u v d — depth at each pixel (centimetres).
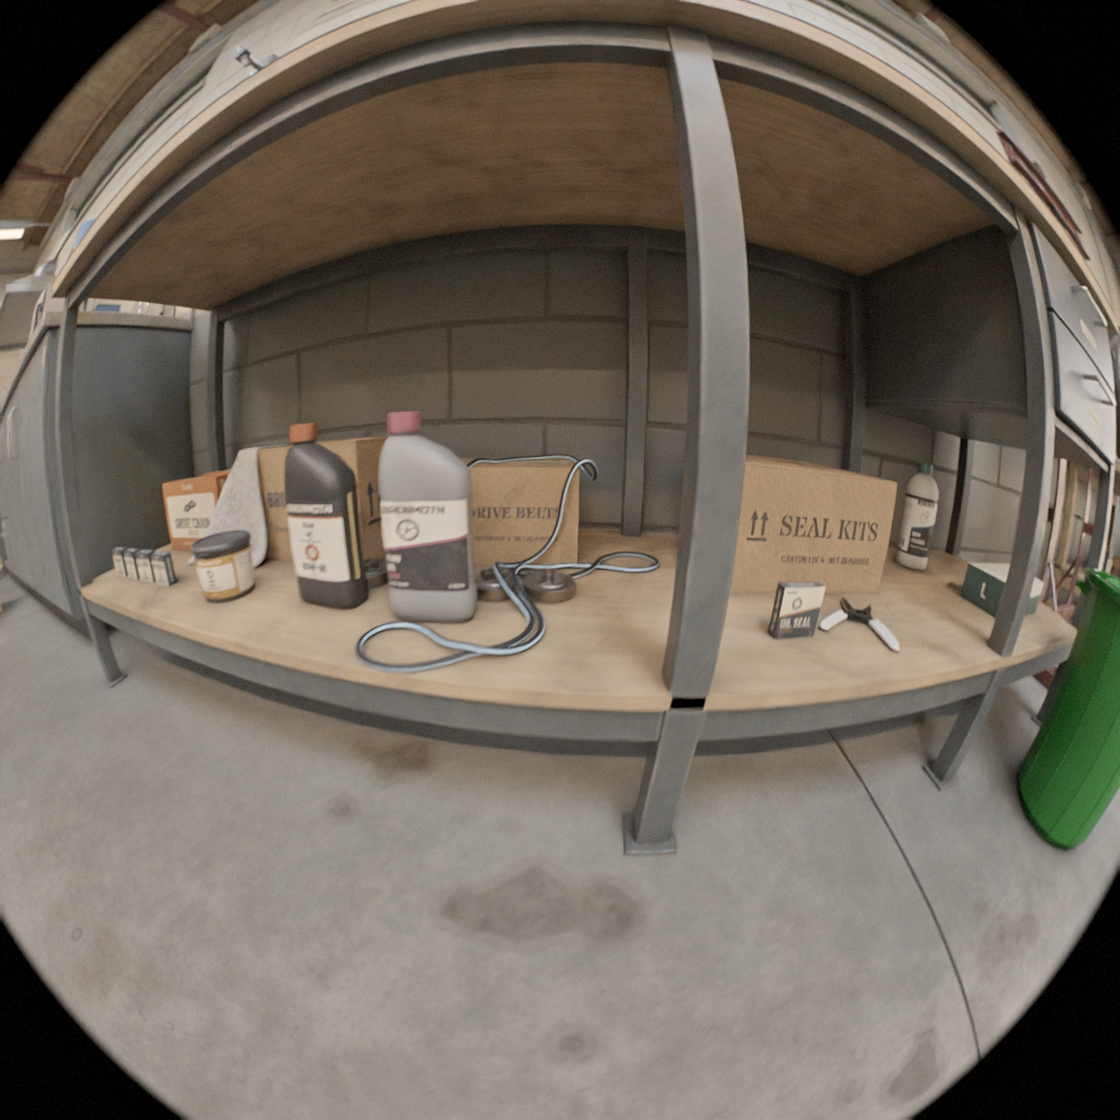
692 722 33.4
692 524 28.7
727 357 24.8
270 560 64.4
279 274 69.7
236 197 34.3
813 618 40.1
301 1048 11.6
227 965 16.4
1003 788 26.4
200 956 15.4
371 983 21.2
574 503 61.4
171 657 65.6
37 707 30.2
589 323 78.8
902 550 64.7
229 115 16.7
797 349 74.3
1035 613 35.9
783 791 44.2
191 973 12.8
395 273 78.4
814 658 36.3
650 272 73.9
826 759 48.0
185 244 39.4
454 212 58.8
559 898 33.3
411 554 42.4
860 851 31.0
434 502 40.8
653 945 27.1
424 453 39.6
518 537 62.9
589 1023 19.5
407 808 44.0
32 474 40.6
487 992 22.5
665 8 12.2
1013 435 36.3
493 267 76.8
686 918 29.5
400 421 39.3
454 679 34.9
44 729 27.3
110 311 49.6
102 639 48.3
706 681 32.1
